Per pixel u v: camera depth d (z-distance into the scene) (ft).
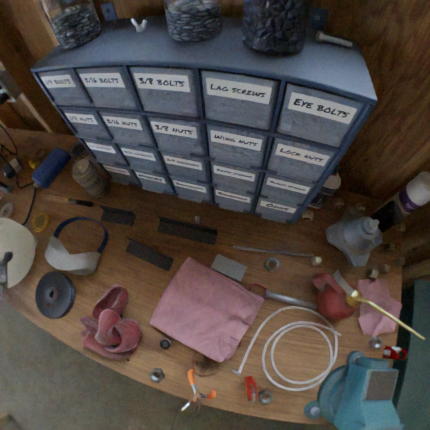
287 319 1.511
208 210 1.920
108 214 1.921
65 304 1.529
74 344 1.431
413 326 1.382
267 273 1.672
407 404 1.082
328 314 1.386
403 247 2.804
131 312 1.561
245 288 1.629
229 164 1.234
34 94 2.021
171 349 1.440
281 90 0.734
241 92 0.788
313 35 0.834
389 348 1.271
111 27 0.927
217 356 1.367
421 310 1.431
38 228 1.853
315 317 1.503
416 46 0.895
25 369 3.413
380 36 0.958
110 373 3.564
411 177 1.870
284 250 1.746
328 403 1.136
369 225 1.327
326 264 1.677
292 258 1.714
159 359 1.406
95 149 1.487
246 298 1.531
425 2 0.648
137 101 0.970
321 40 0.776
